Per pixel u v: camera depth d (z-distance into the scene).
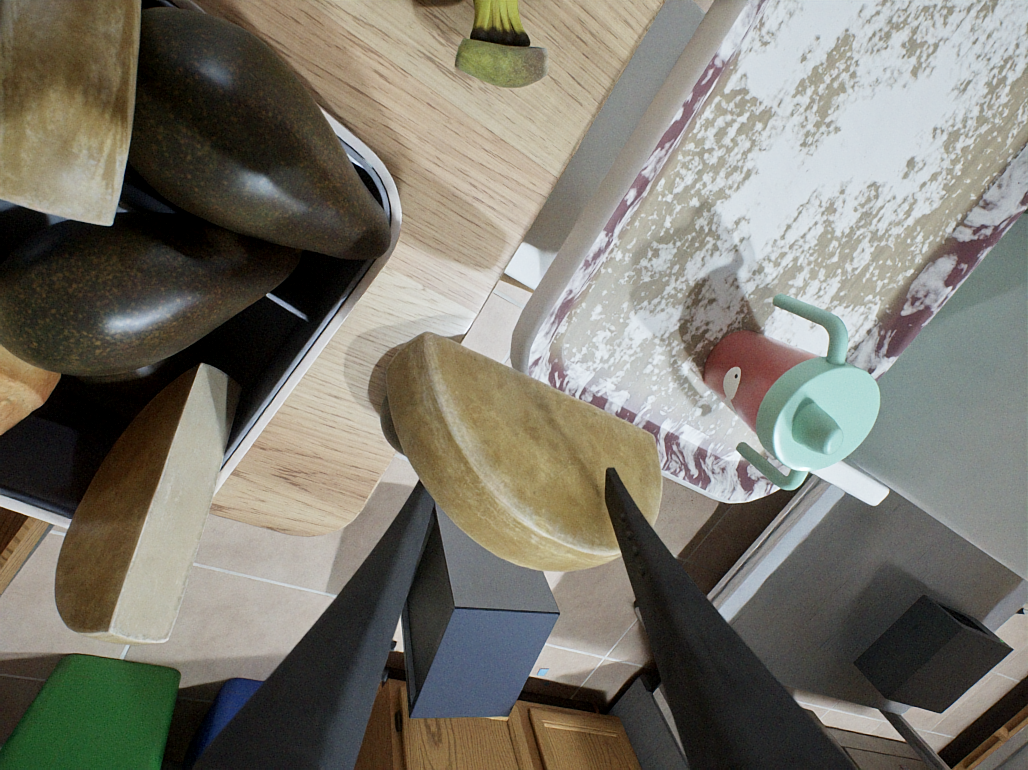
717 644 0.108
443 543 1.239
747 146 0.356
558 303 0.354
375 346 0.376
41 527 0.401
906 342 0.430
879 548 1.553
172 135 0.170
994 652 1.743
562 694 1.888
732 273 0.394
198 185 0.180
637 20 0.326
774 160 0.364
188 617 1.354
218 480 0.282
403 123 0.320
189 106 0.167
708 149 0.352
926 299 0.422
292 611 1.427
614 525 0.181
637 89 0.713
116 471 0.265
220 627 1.392
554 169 0.353
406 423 0.182
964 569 1.723
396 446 0.363
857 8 0.334
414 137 0.324
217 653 1.428
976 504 0.554
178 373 0.294
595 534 0.190
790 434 0.339
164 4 0.195
